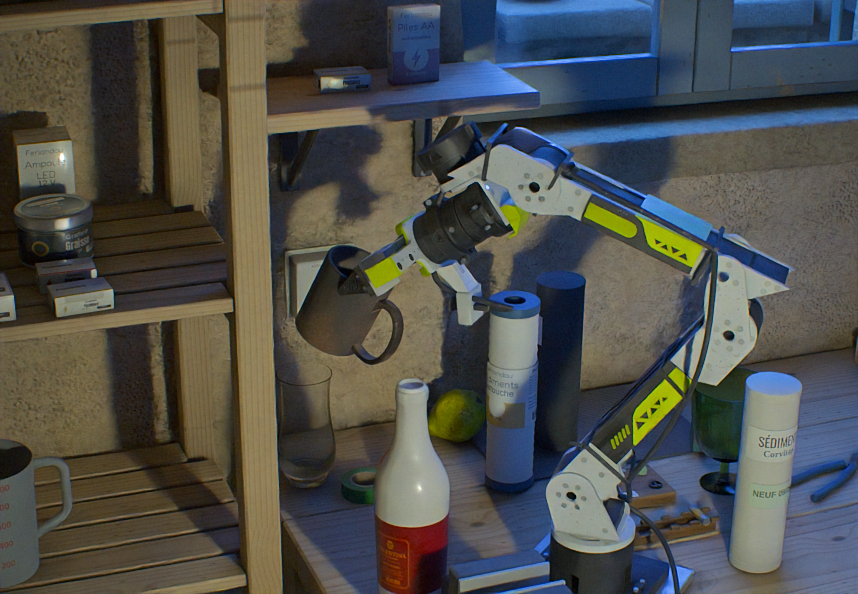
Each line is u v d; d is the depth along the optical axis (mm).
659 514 2002
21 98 1881
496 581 1639
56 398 2051
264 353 1714
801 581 1860
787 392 1784
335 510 2001
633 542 1781
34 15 1490
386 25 2017
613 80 2275
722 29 2308
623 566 1772
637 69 2283
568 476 1735
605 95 2280
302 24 1980
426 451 1694
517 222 1652
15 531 1756
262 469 1767
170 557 1849
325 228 2090
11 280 1720
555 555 1780
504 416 2000
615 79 2276
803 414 2269
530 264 2235
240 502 1799
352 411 2210
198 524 1920
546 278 2076
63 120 1919
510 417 1999
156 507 1955
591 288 2293
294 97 1889
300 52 1988
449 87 1941
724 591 1840
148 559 1843
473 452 2149
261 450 1757
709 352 1638
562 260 2261
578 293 2061
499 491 2051
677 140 2237
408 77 1948
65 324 1623
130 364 2075
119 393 2084
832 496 2048
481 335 2246
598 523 1747
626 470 2074
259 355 1712
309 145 1919
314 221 2081
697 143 2250
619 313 2326
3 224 1885
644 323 2348
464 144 1638
